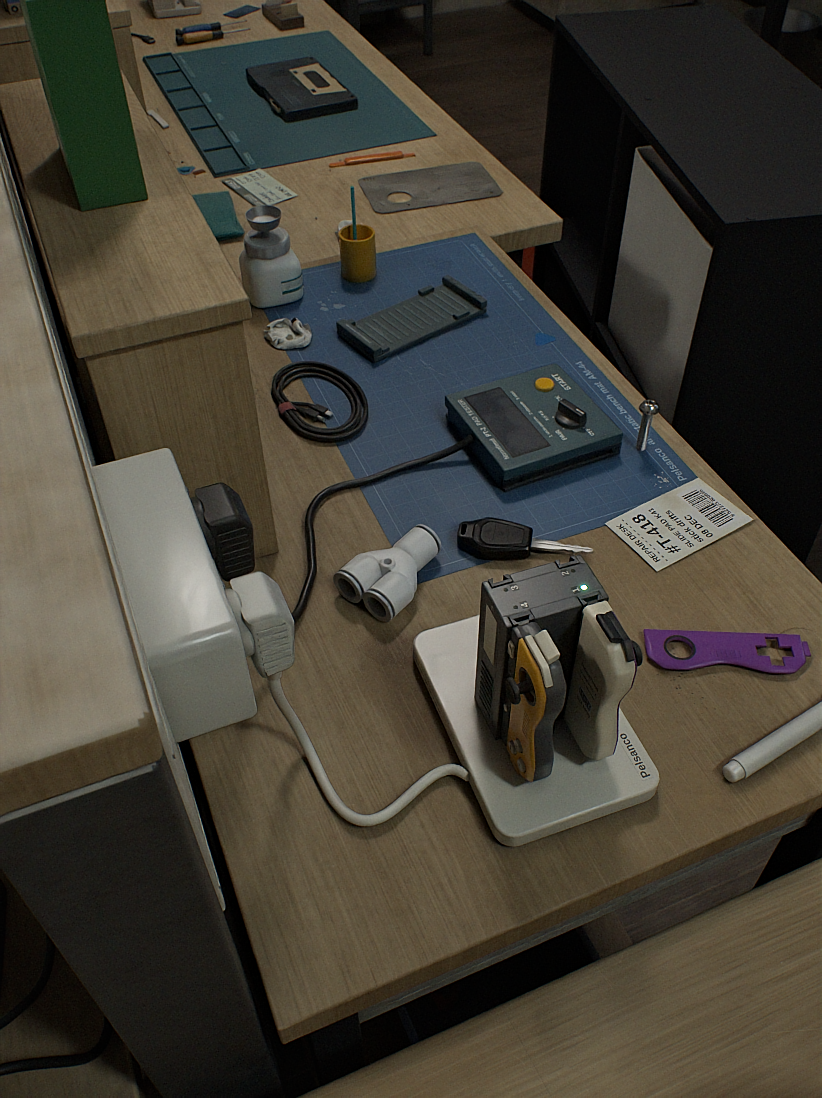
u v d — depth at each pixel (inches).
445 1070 19.87
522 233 43.39
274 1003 19.31
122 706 11.05
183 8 62.66
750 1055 20.02
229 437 24.41
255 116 51.71
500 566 27.46
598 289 61.98
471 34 143.27
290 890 20.93
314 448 31.09
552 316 36.24
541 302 36.91
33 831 11.48
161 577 17.94
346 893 20.87
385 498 29.42
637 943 21.67
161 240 23.52
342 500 29.40
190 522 18.94
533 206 44.67
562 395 31.35
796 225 44.63
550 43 140.46
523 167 112.83
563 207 72.59
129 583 17.84
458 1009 40.08
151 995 15.69
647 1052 20.08
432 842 21.67
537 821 21.32
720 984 21.01
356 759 23.16
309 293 37.44
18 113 28.84
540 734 20.45
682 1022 20.48
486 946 20.42
